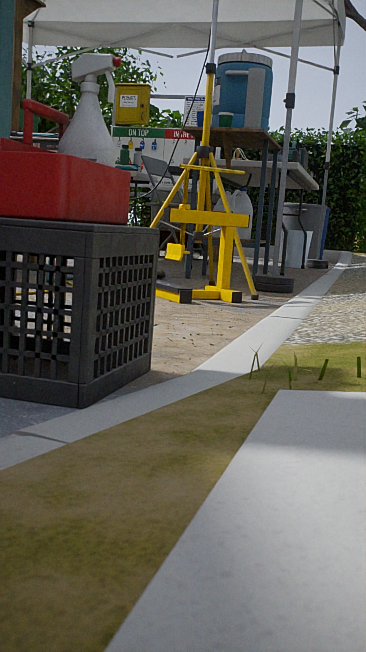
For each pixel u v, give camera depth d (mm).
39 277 1032
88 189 1101
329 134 6129
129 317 1201
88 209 1110
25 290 1041
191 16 6288
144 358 1303
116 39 6538
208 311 2393
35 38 6805
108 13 6447
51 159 1019
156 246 1302
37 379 1052
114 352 1157
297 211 6535
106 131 1196
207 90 3045
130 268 1178
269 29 6206
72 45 6728
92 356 1046
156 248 1303
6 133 1402
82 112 1184
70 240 1010
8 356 1066
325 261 6221
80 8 6457
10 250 1038
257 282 3395
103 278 1061
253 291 2925
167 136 7589
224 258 2798
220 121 3599
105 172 1163
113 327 1127
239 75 3705
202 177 3096
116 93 7577
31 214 1038
